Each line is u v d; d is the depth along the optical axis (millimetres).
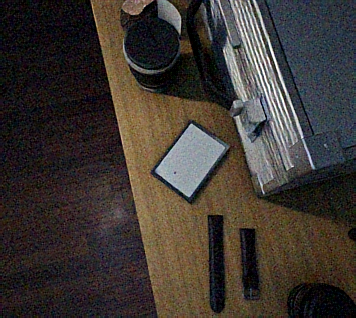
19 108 1312
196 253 424
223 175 450
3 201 1223
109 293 1156
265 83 328
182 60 491
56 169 1257
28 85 1337
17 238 1193
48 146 1278
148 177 446
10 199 1226
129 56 399
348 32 305
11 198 1227
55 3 1431
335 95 290
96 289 1159
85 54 1379
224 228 432
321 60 298
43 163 1262
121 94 475
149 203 437
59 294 1152
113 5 509
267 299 413
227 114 472
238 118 440
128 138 459
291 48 300
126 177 1257
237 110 407
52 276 1165
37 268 1170
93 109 1321
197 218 434
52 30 1400
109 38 496
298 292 393
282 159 333
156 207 436
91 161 1269
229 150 459
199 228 431
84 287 1159
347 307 355
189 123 461
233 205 440
